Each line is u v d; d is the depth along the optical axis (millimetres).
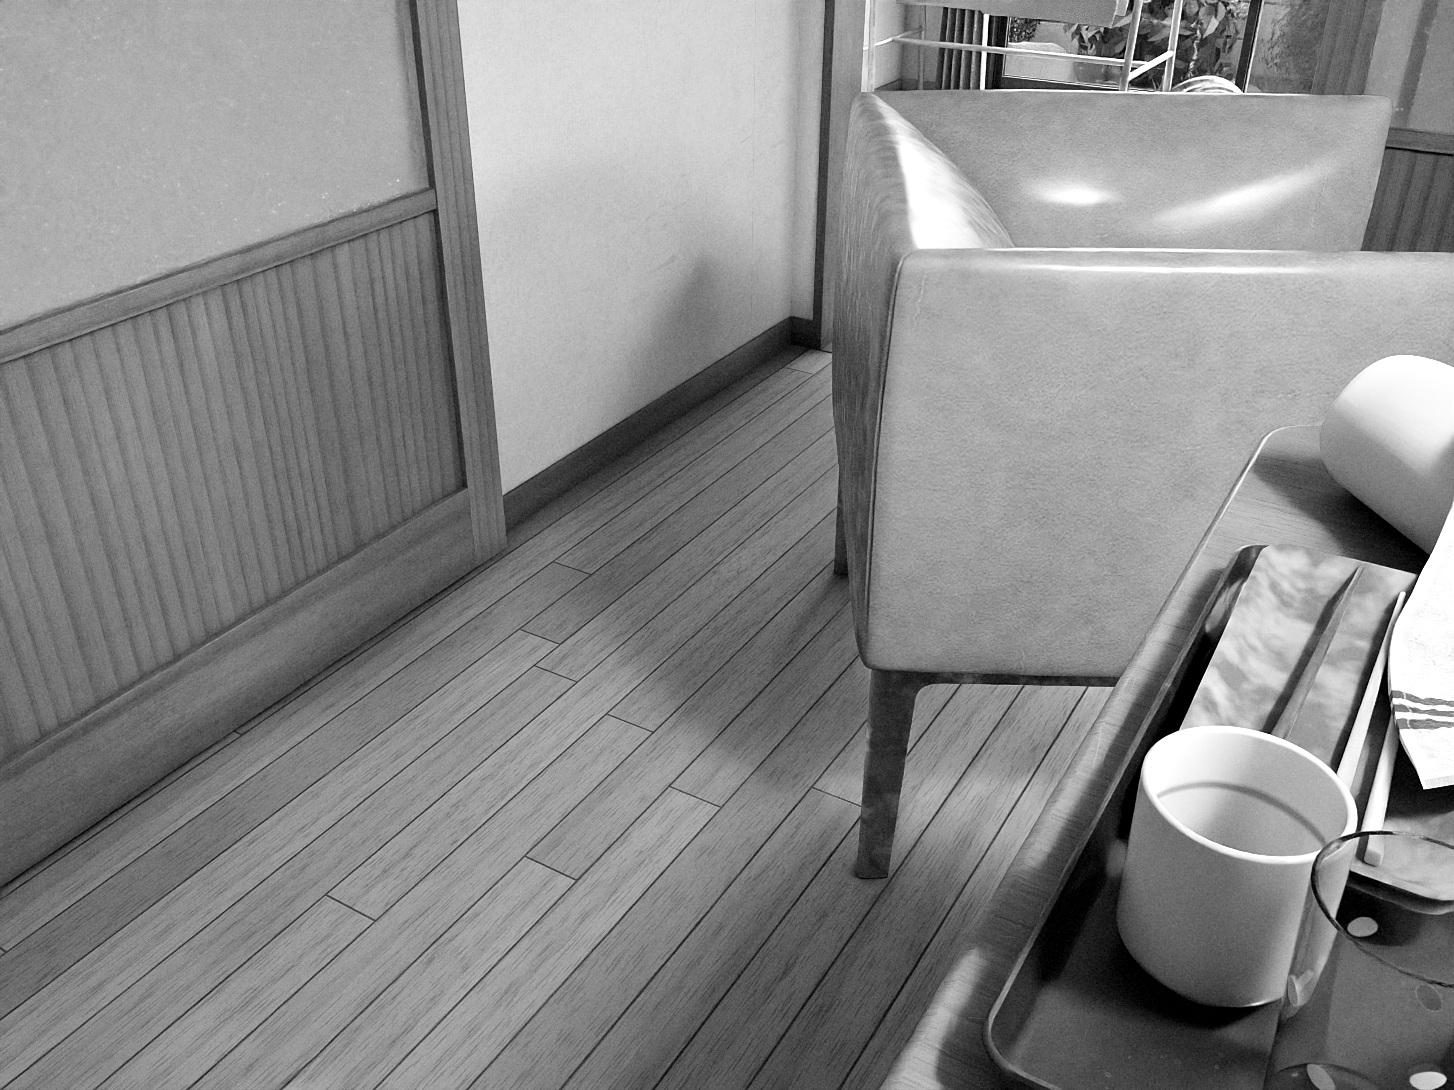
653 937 1415
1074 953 480
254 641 1697
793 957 1392
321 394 1699
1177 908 433
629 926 1428
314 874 1494
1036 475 1208
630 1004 1338
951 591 1274
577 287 2174
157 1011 1328
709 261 2515
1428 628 617
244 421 1602
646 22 2146
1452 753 515
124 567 1508
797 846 1536
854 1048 1293
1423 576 648
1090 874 507
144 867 1503
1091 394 1168
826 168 2664
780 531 2175
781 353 2844
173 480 1535
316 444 1714
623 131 2170
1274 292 1123
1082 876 501
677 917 1440
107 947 1400
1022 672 1324
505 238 1986
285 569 1725
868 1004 1339
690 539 2151
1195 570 724
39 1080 1258
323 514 1759
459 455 1970
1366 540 753
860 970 1377
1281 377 1155
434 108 1723
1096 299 1129
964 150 1644
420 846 1534
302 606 1755
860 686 1806
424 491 1923
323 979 1364
